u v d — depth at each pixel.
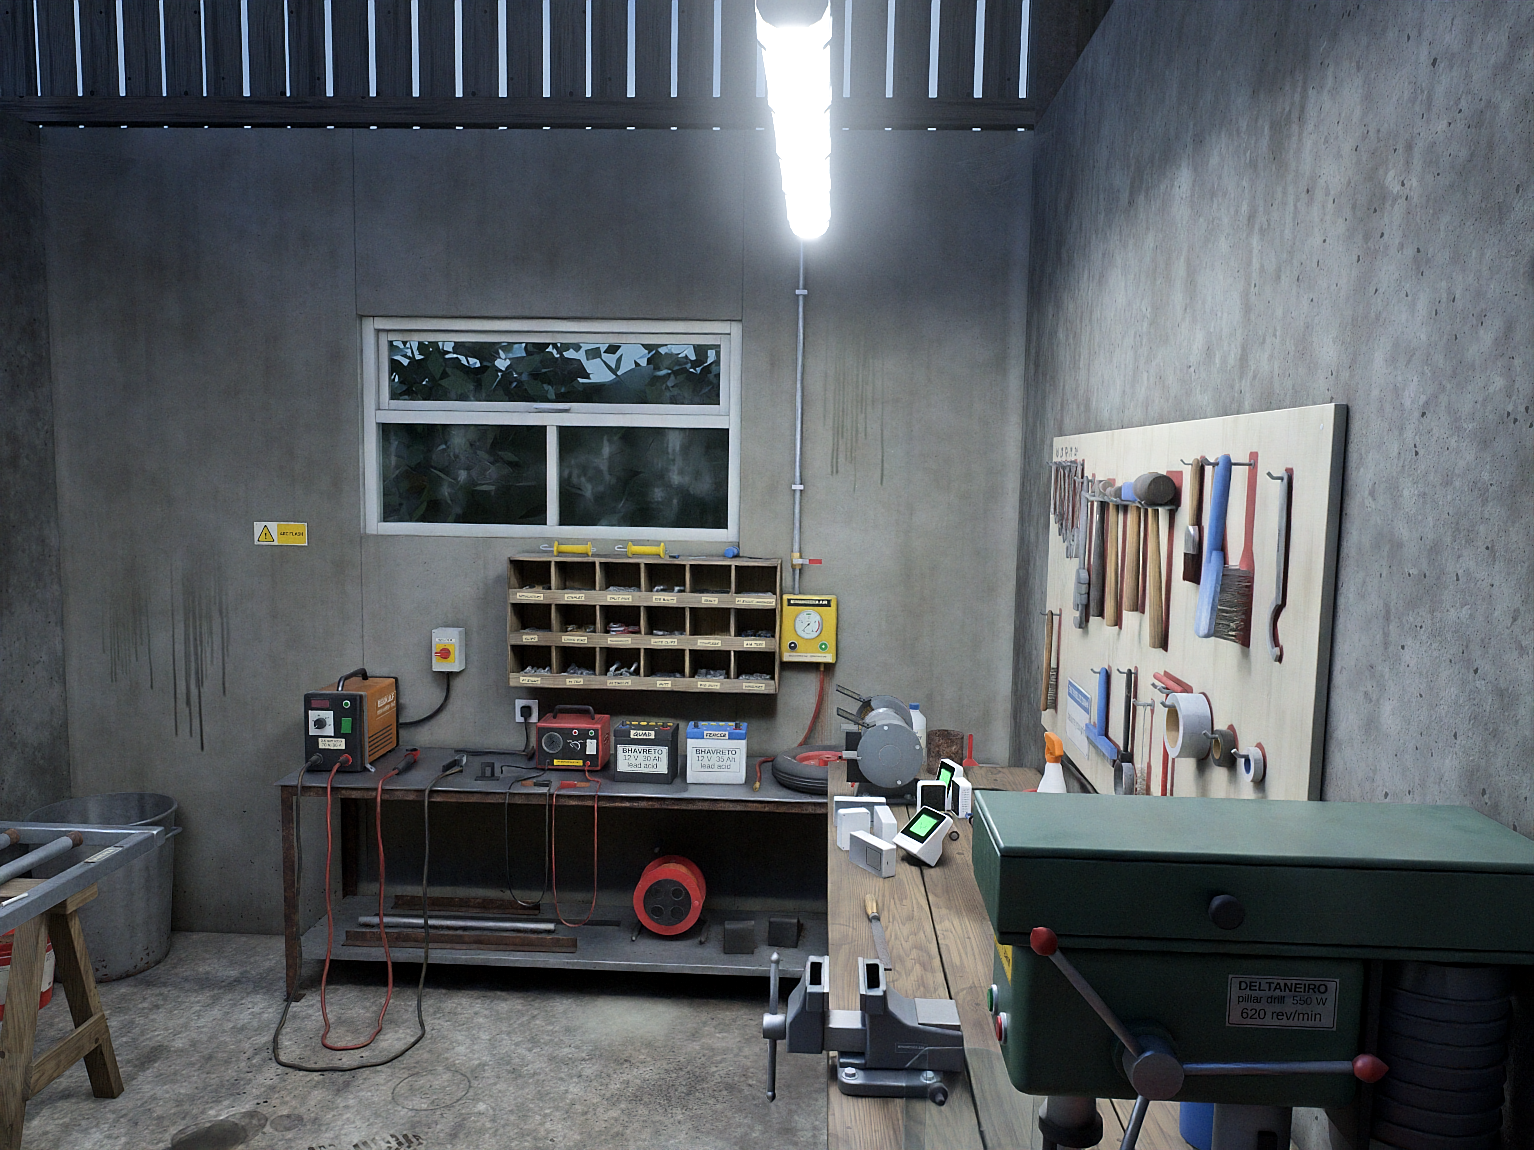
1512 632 1.121
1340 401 1.509
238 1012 3.736
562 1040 3.593
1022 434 3.984
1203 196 2.089
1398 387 1.356
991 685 4.101
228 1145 3.013
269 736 4.260
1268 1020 1.046
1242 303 1.878
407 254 4.048
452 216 4.026
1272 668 1.667
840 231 3.963
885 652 4.108
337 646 4.211
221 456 4.159
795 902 4.222
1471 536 1.196
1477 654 1.180
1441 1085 1.049
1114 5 2.796
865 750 3.068
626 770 3.797
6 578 3.953
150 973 4.005
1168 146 2.316
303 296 4.083
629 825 4.224
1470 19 1.220
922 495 4.043
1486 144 1.184
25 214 4.006
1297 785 1.570
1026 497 3.875
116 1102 3.206
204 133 4.040
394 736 4.153
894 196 3.941
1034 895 1.028
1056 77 3.878
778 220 3.970
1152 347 2.398
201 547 4.198
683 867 3.995
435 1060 3.460
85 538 4.217
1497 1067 1.051
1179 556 2.118
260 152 4.037
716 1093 3.306
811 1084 3.363
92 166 4.073
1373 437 1.416
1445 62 1.268
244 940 4.291
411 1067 3.418
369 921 3.997
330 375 4.107
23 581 4.037
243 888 4.328
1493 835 1.081
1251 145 1.854
